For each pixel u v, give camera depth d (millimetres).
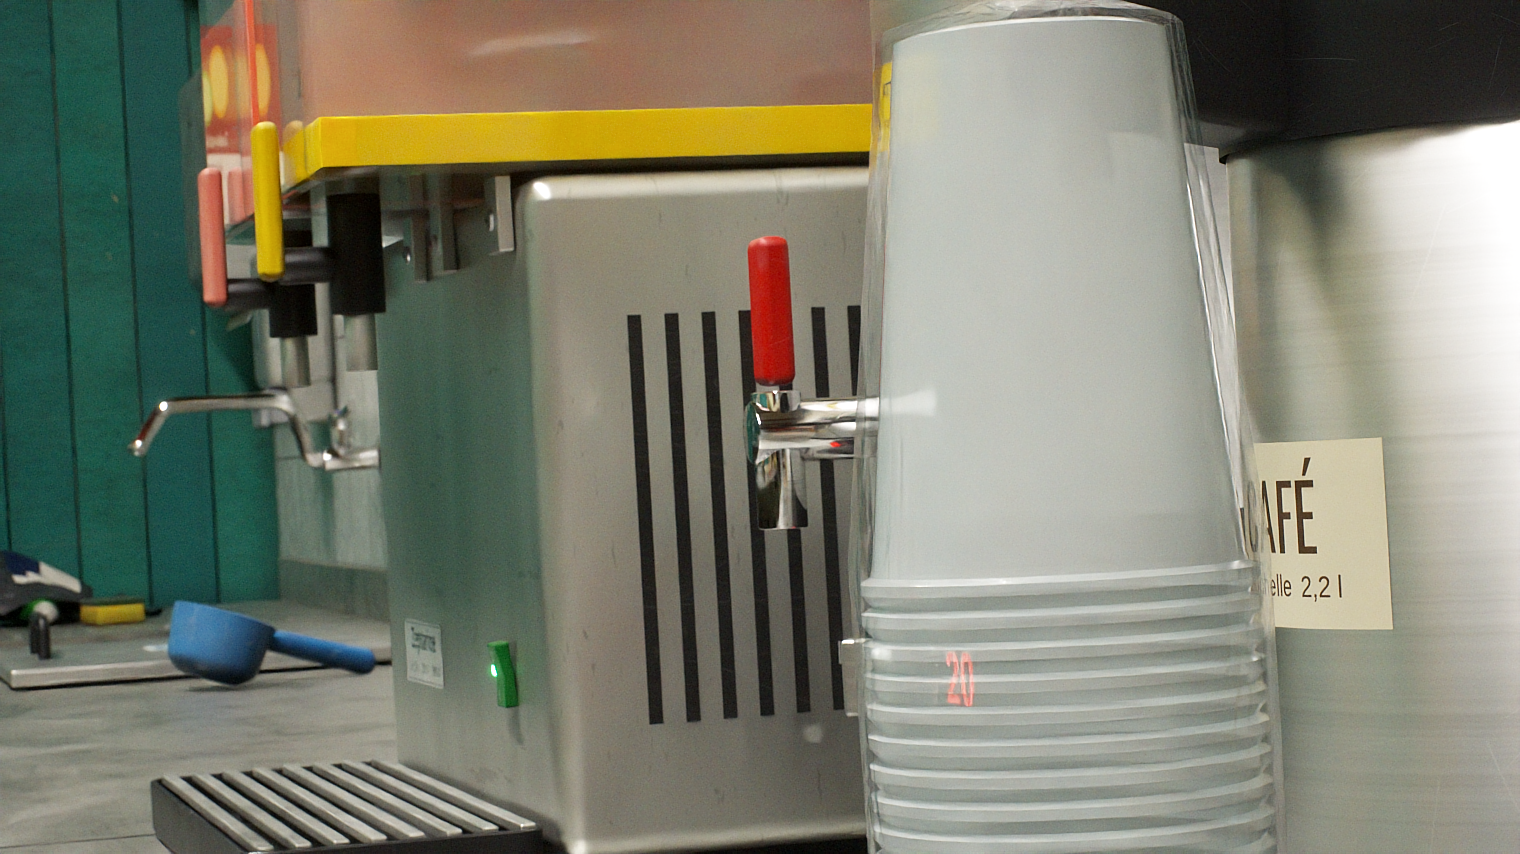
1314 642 870
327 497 4426
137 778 2020
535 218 1346
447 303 1516
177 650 2824
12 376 4802
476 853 1340
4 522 4794
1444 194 838
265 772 1654
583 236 1348
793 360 1134
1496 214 834
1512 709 833
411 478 1630
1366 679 855
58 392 4820
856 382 1379
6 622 4599
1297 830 882
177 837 1552
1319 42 856
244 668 2829
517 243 1362
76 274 4832
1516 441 833
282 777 1621
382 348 1693
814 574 1373
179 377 4870
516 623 1403
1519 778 833
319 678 2920
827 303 1377
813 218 1376
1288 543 878
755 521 1366
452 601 1542
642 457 1353
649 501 1353
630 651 1350
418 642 1632
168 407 3865
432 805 1455
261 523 4898
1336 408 859
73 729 2465
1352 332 854
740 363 1366
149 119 4867
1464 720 838
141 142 4863
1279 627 885
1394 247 845
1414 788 846
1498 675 835
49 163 4825
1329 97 855
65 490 4820
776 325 1131
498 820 1392
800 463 1135
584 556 1345
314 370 4289
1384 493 849
